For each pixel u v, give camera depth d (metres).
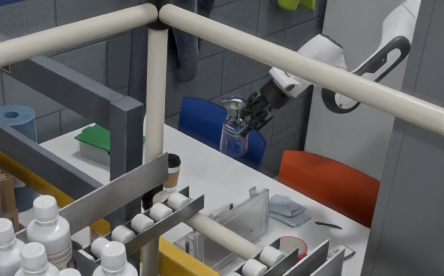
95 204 1.058
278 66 0.897
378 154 3.395
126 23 0.971
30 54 0.873
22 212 2.020
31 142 1.422
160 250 1.364
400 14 1.852
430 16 0.942
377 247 1.133
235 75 3.070
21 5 2.128
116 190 1.081
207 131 2.558
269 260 0.993
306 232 2.031
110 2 2.383
